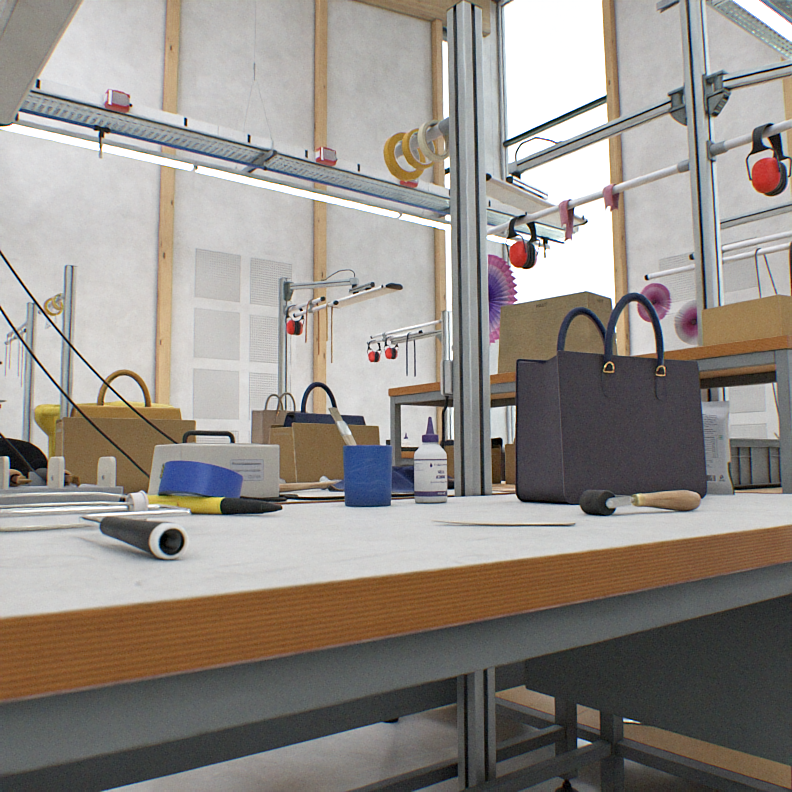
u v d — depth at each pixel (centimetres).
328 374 845.4
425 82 966.4
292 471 213.3
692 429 140.4
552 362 130.0
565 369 128.2
